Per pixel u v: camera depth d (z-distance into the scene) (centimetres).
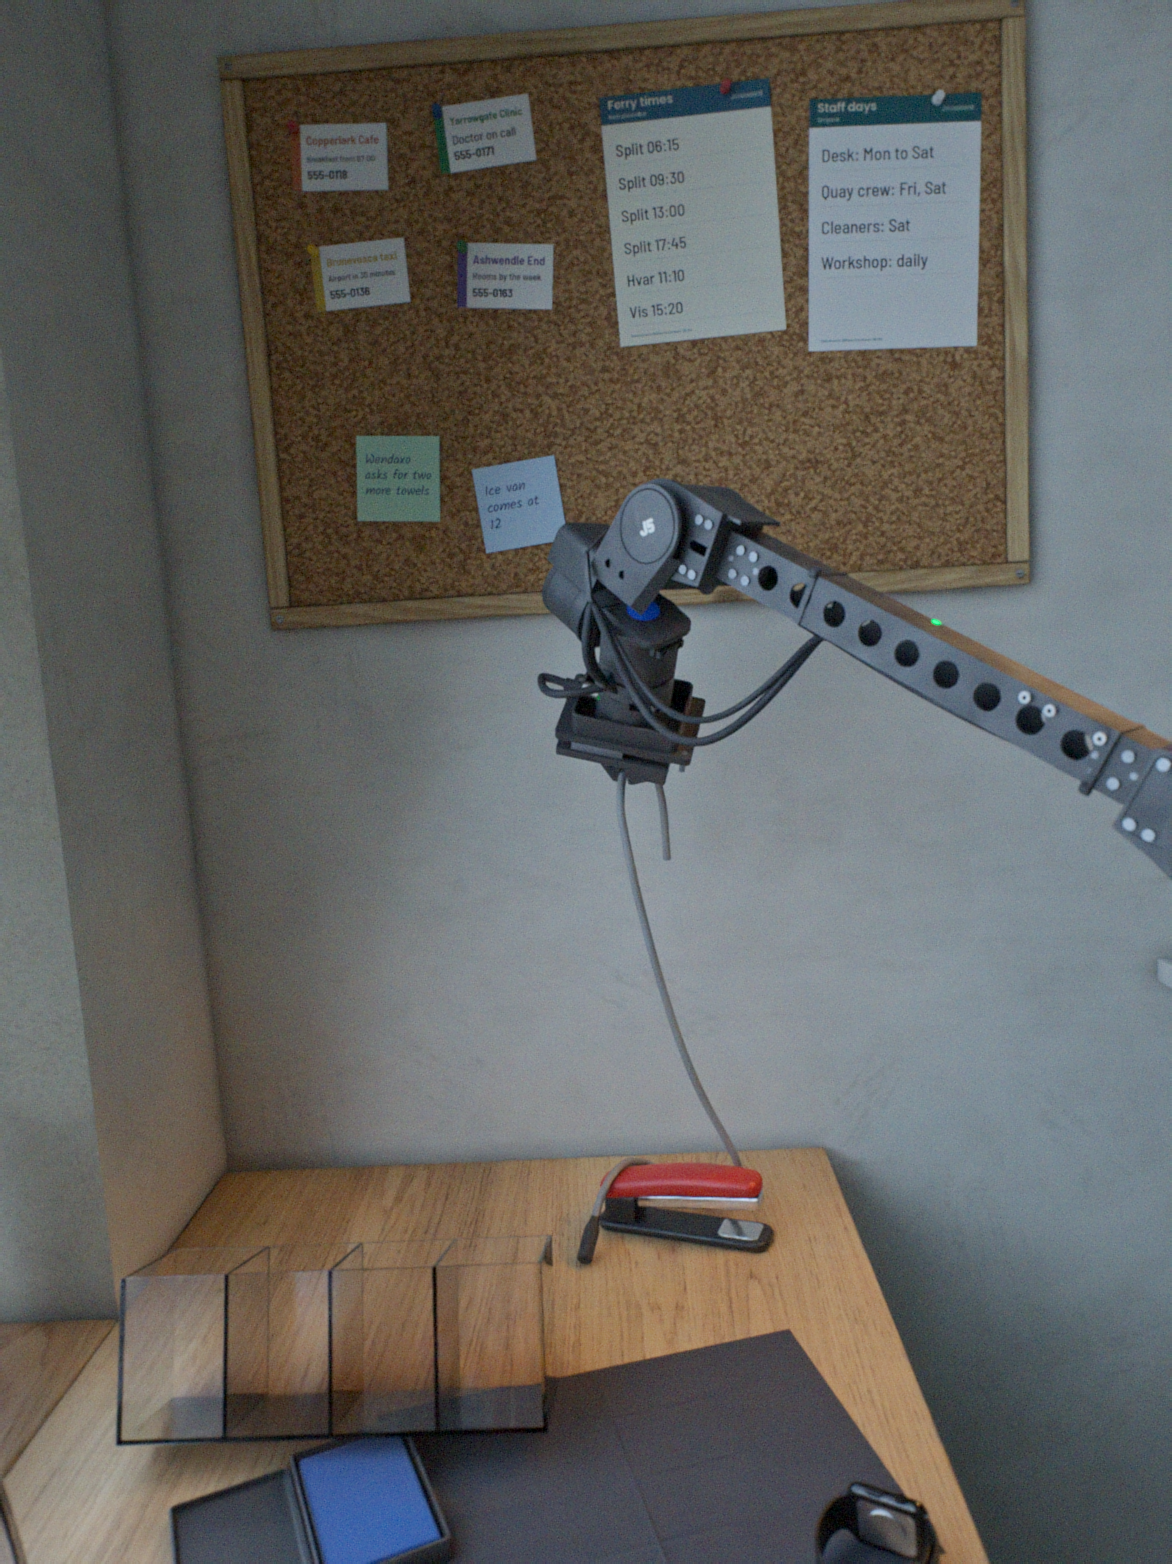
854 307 99.9
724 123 98.3
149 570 102.6
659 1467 69.1
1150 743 56.5
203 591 106.1
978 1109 110.4
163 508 105.2
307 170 99.8
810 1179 103.5
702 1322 83.3
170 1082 101.0
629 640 78.1
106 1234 88.0
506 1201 102.8
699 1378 77.1
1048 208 99.4
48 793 83.5
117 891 92.7
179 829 106.2
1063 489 102.5
